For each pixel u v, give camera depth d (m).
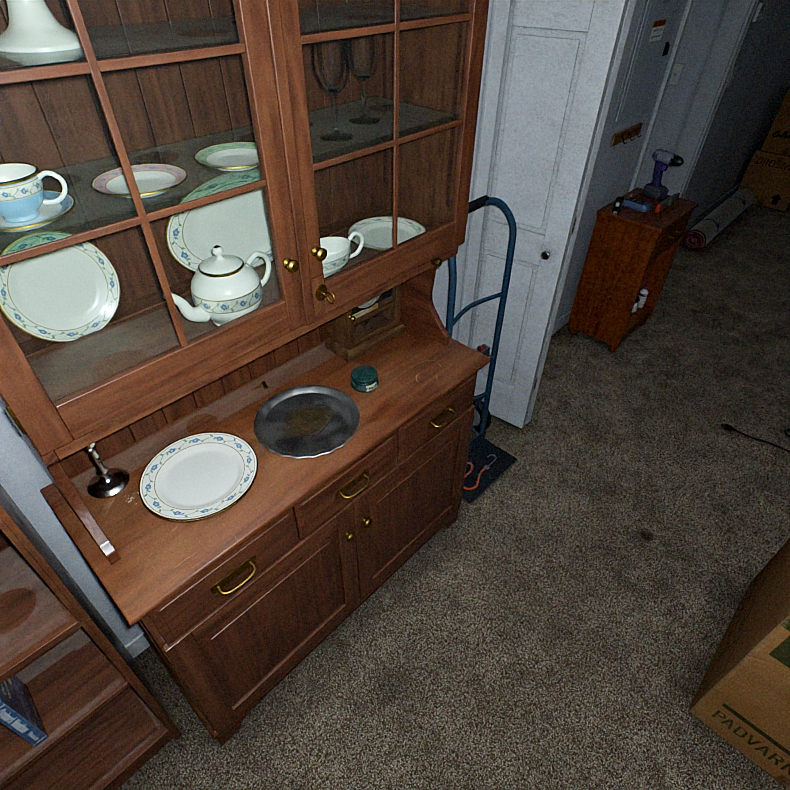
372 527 1.609
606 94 1.634
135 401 0.913
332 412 1.416
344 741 1.588
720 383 2.846
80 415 0.852
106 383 0.860
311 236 1.026
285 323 1.083
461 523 2.171
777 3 3.352
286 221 0.967
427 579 1.977
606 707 1.655
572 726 1.617
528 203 1.928
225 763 1.544
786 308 3.415
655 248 2.621
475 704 1.660
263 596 1.325
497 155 1.909
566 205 1.847
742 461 2.426
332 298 1.150
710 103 3.367
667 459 2.438
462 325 2.319
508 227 2.027
